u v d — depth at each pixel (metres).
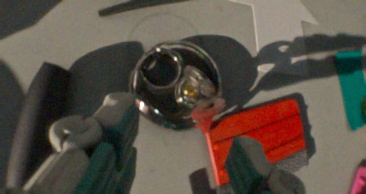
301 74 0.189
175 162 0.151
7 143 0.122
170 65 0.154
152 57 0.143
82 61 0.144
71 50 0.143
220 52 0.171
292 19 0.196
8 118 0.124
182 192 0.149
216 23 0.173
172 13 0.165
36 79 0.110
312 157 0.182
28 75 0.132
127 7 0.146
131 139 0.072
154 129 0.150
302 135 0.172
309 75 0.193
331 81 0.202
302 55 0.193
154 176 0.146
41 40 0.137
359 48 0.227
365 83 0.220
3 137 0.122
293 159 0.165
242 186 0.070
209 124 0.139
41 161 0.110
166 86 0.136
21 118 0.106
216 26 0.173
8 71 0.128
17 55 0.131
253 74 0.176
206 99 0.114
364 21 0.242
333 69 0.205
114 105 0.065
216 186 0.150
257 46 0.180
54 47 0.139
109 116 0.059
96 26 0.149
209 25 0.172
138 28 0.157
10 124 0.124
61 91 0.119
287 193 0.057
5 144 0.121
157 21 0.161
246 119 0.160
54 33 0.140
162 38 0.160
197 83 0.119
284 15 0.194
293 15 0.197
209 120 0.134
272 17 0.189
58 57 0.139
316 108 0.190
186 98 0.133
